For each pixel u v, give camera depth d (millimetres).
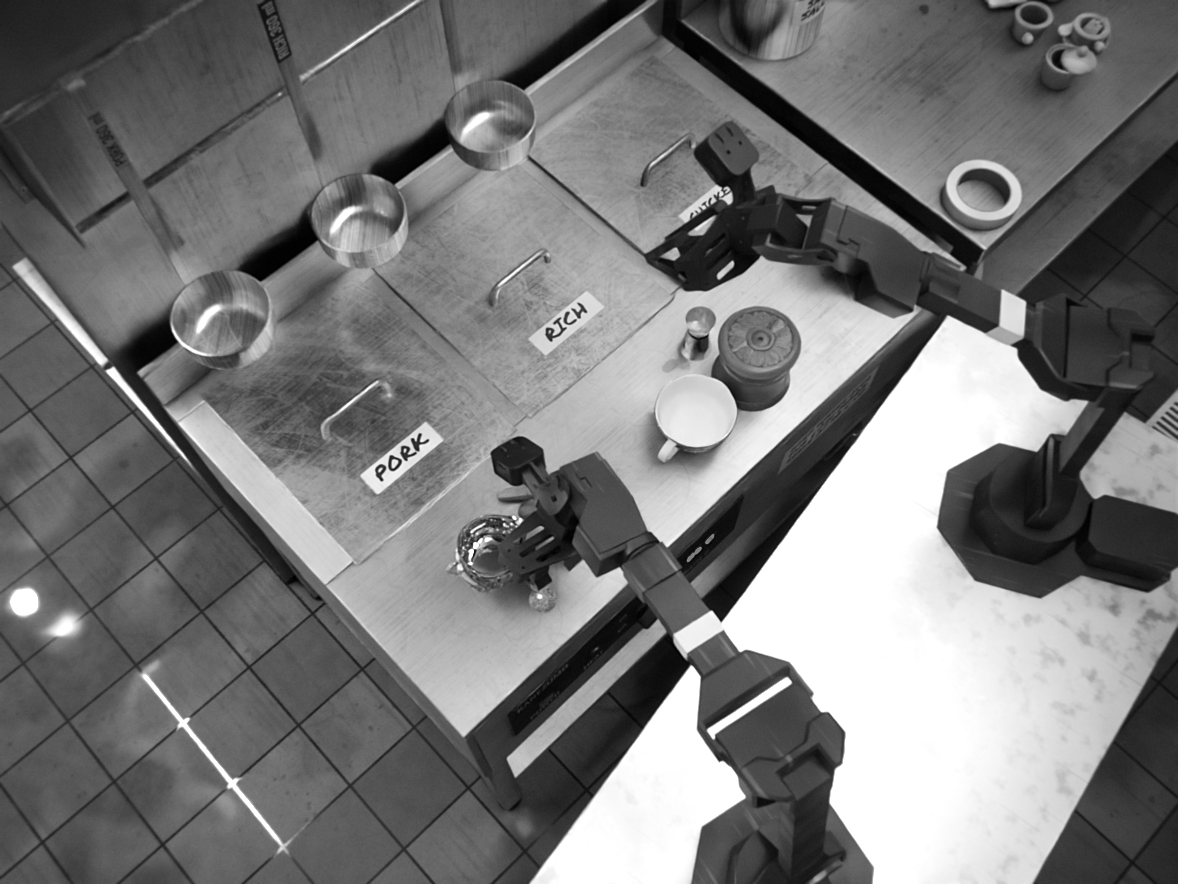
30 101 975
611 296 1547
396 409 1475
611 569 1096
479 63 1527
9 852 2010
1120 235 2560
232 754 2081
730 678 1013
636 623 1601
